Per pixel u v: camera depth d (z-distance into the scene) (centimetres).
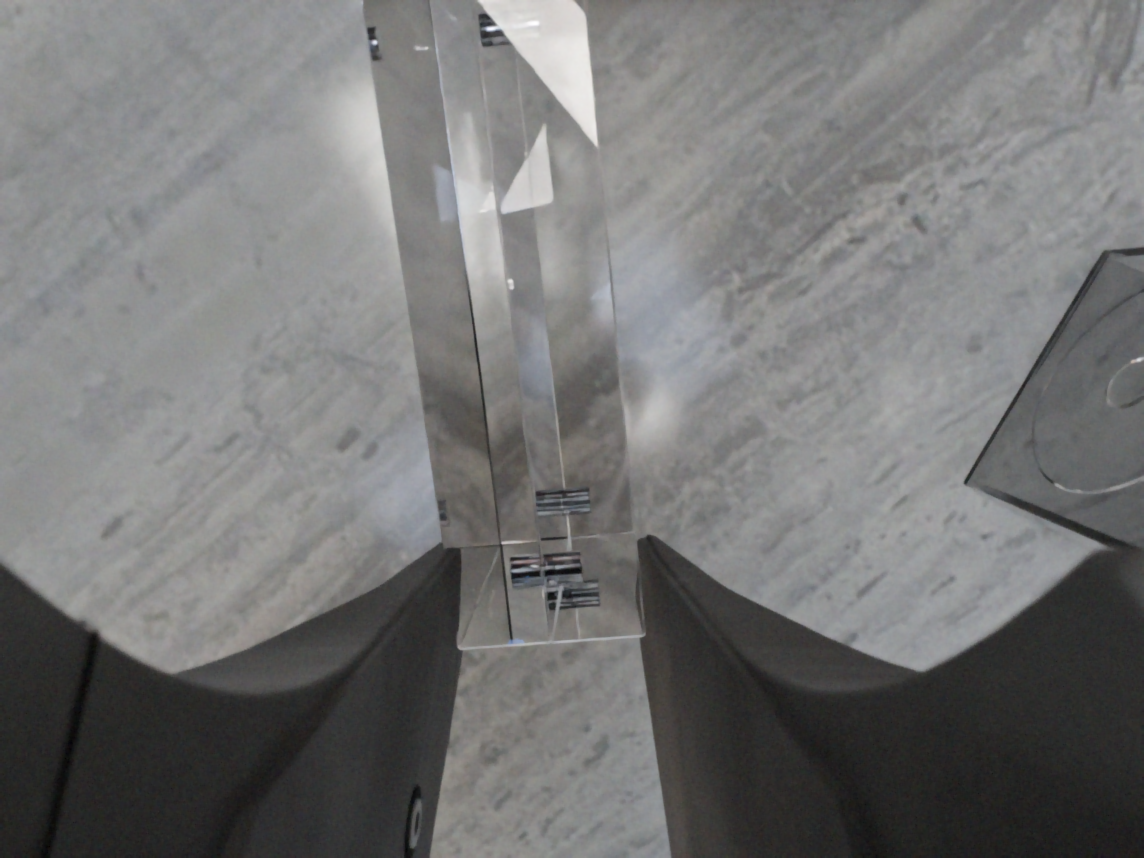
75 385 22.3
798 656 7.5
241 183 21.7
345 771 6.8
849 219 22.6
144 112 21.3
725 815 8.0
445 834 24.7
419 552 23.4
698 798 9.3
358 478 23.0
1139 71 22.4
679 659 10.1
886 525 23.9
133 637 23.3
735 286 22.7
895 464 23.7
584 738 24.5
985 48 22.1
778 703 6.5
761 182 22.3
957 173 22.6
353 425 22.8
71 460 22.5
